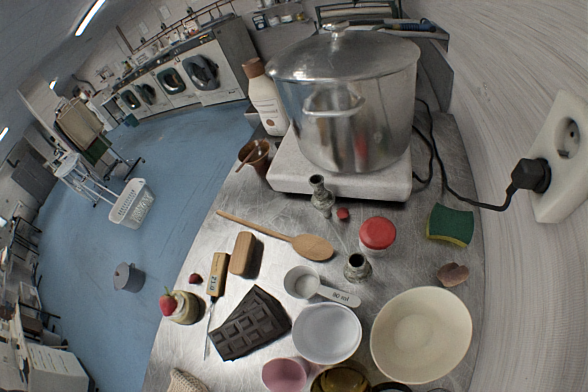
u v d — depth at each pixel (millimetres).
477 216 342
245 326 303
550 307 100
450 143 463
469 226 313
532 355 90
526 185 138
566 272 93
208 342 325
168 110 3306
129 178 2551
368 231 331
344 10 1433
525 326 128
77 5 771
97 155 2280
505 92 229
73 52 1974
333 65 226
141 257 1629
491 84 272
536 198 136
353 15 1466
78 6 804
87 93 4405
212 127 2614
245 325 304
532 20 100
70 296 1532
